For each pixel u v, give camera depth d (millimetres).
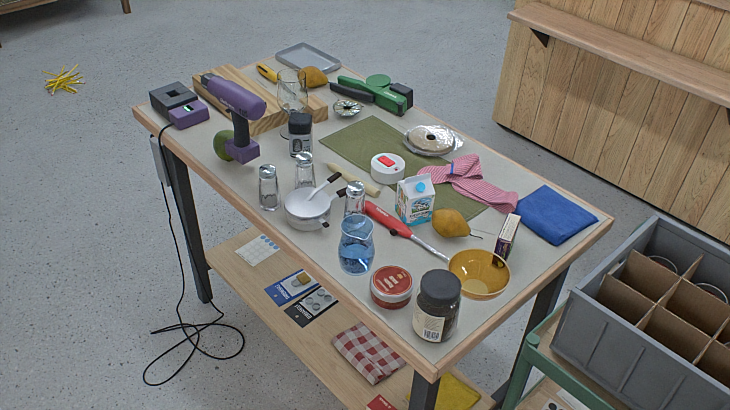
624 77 2420
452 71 3482
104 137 2874
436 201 1350
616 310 1071
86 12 3941
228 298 2145
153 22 3857
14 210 2463
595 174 2757
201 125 1554
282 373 1918
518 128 2941
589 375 1044
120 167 2701
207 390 1864
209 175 1399
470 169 1415
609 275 1049
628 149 2544
